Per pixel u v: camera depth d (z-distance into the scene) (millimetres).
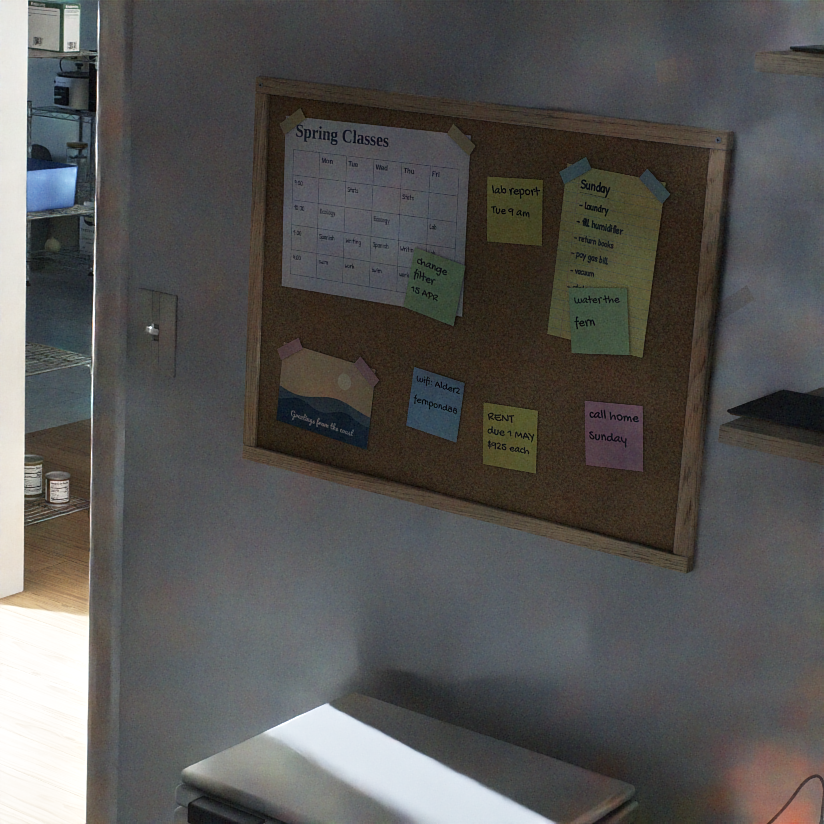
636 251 2205
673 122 2168
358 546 2532
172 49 2577
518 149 2277
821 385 2116
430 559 2467
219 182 2567
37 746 4226
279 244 2510
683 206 2164
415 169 2364
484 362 2354
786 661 2196
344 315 2467
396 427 2448
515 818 2148
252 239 2527
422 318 2397
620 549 2279
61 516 5808
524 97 2274
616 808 2235
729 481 2201
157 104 2608
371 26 2384
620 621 2316
